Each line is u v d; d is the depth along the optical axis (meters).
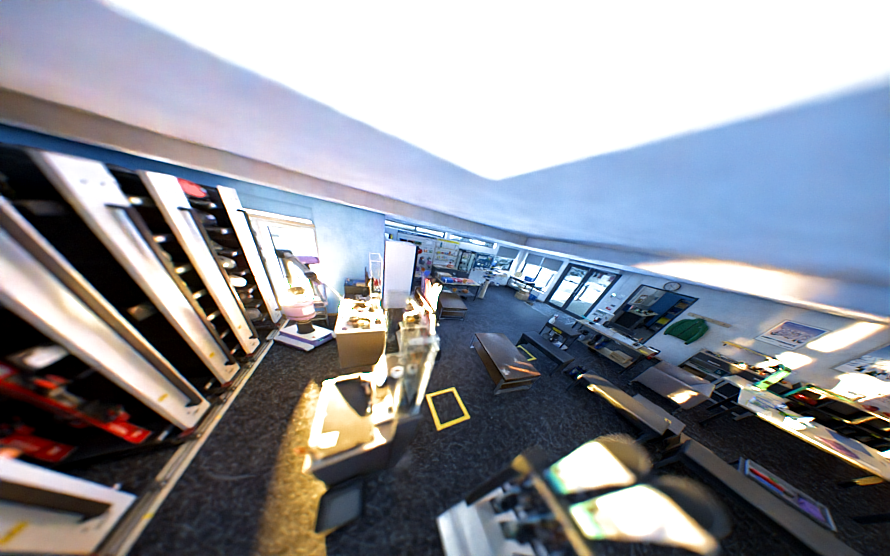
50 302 0.796
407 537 1.182
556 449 1.928
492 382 2.657
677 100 0.161
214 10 0.174
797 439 2.889
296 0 0.149
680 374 3.038
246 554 1.011
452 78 0.191
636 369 3.932
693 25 0.113
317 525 1.062
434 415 1.998
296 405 1.796
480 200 0.990
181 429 1.447
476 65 0.171
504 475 0.919
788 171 0.287
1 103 0.901
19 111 0.927
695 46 0.123
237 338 2.095
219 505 1.145
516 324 4.871
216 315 1.782
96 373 1.047
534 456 0.814
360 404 1.298
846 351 2.822
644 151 0.315
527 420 2.184
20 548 0.713
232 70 0.345
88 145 1.551
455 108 0.235
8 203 0.777
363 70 0.206
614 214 0.707
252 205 2.187
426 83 0.205
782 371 2.844
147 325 1.357
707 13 0.107
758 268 1.159
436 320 2.270
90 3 0.264
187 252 1.448
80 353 0.890
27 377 0.856
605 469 0.564
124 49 0.355
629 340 3.694
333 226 2.596
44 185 0.884
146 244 1.108
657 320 6.822
